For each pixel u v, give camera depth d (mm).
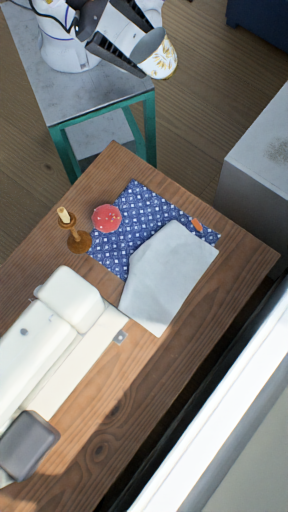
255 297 1908
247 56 2221
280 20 2035
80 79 1400
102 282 1162
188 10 2303
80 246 1174
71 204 1221
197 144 2104
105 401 1085
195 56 2230
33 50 1434
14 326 925
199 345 1112
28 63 1422
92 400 1086
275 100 1444
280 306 878
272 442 241
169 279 1152
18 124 2161
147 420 1071
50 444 961
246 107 2147
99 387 1094
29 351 909
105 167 1247
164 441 1700
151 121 1543
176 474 806
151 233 1191
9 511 1029
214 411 832
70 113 1370
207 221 1196
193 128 2126
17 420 971
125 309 1129
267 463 224
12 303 1155
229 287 1148
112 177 1238
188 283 1150
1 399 887
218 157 2083
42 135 2142
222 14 2290
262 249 1171
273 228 1553
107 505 1718
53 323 922
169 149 2101
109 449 1056
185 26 2278
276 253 1167
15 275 1174
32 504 1031
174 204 1212
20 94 2204
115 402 1084
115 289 1156
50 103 1381
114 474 1042
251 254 1169
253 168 1385
